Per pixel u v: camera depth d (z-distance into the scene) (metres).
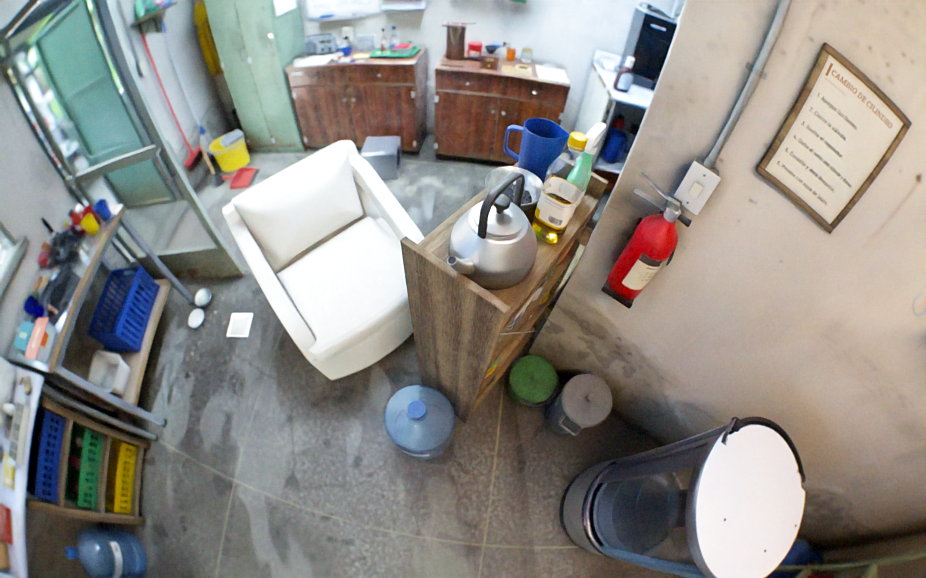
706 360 0.927
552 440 1.462
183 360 1.534
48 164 0.793
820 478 0.713
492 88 2.032
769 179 0.489
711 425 1.081
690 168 0.594
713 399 0.997
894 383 0.366
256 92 2.121
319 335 1.213
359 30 2.066
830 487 0.676
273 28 1.688
